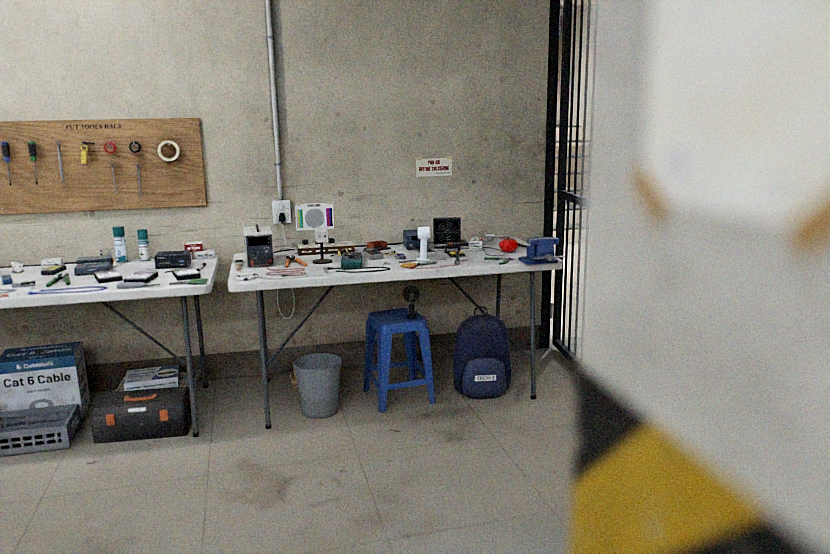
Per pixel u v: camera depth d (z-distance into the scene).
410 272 3.196
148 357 3.766
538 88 3.898
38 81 3.342
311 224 3.791
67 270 3.340
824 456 0.423
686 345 0.557
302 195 3.746
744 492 0.499
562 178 3.990
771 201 0.450
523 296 4.177
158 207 3.580
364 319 3.988
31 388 3.272
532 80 3.879
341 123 3.703
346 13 3.580
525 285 4.163
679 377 0.570
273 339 3.897
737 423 0.501
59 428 3.058
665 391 0.593
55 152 3.414
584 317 0.738
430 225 3.945
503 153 3.941
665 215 0.574
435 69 3.747
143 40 3.401
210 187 3.632
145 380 3.500
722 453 0.521
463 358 3.520
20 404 3.274
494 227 4.033
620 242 0.651
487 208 3.996
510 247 3.536
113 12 3.344
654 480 0.620
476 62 3.787
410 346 3.712
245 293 3.802
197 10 3.423
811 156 0.415
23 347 3.416
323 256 3.418
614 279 0.668
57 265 3.353
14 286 3.000
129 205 3.546
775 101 0.441
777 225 0.448
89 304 3.634
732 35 0.476
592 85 0.685
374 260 3.443
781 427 0.457
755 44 0.455
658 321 0.596
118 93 3.432
